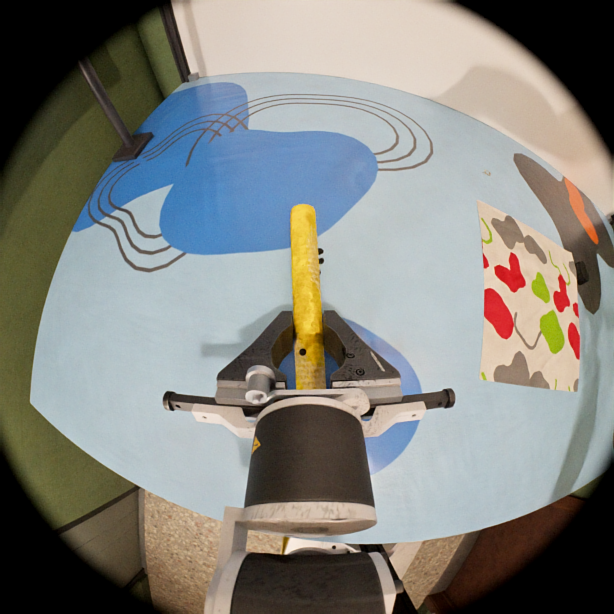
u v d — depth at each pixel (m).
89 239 0.249
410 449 0.200
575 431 0.193
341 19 0.215
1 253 0.199
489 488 0.184
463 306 0.236
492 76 0.225
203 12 0.188
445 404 0.133
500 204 0.277
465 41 0.181
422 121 0.316
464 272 0.246
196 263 0.241
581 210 0.305
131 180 0.273
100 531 0.453
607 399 0.200
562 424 0.198
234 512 0.073
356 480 0.079
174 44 0.243
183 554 0.726
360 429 0.107
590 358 0.221
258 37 0.266
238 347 0.221
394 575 0.266
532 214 0.279
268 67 0.340
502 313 0.234
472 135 0.319
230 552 0.057
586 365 0.218
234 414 0.125
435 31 0.188
